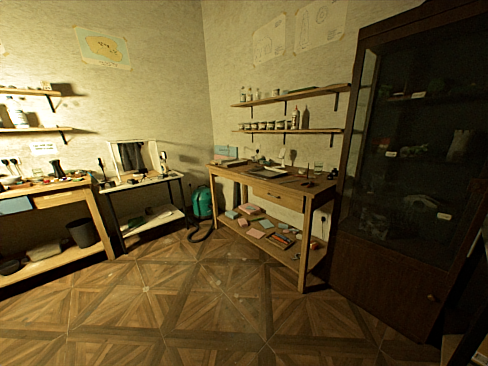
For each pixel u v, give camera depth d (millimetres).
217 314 1252
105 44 1808
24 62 1512
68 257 1634
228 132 2533
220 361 1000
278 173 1542
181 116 2468
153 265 1725
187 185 2768
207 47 2423
